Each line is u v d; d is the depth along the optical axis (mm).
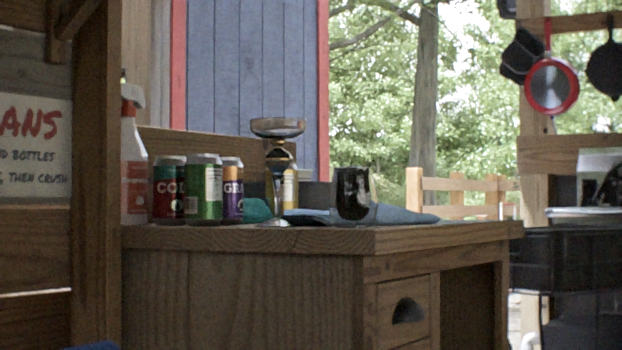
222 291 1520
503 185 12797
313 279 1433
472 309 2013
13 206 1547
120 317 1595
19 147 1513
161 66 4000
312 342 1430
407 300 1515
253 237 1468
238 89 4438
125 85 1669
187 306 1556
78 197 1608
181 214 1619
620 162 3881
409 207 10470
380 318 1436
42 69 1568
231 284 1511
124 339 1625
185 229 1537
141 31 5733
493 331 1986
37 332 1721
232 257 1512
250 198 2017
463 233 1672
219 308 1522
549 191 4349
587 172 4145
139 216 1666
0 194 1475
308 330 1435
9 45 1503
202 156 1569
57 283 1586
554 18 4296
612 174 3840
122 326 1628
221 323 1519
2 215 1483
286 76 4820
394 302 1481
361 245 1371
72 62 1627
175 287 1570
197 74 4159
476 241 1731
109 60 1588
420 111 18232
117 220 1597
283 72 4806
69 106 1617
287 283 1457
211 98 4247
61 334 1776
